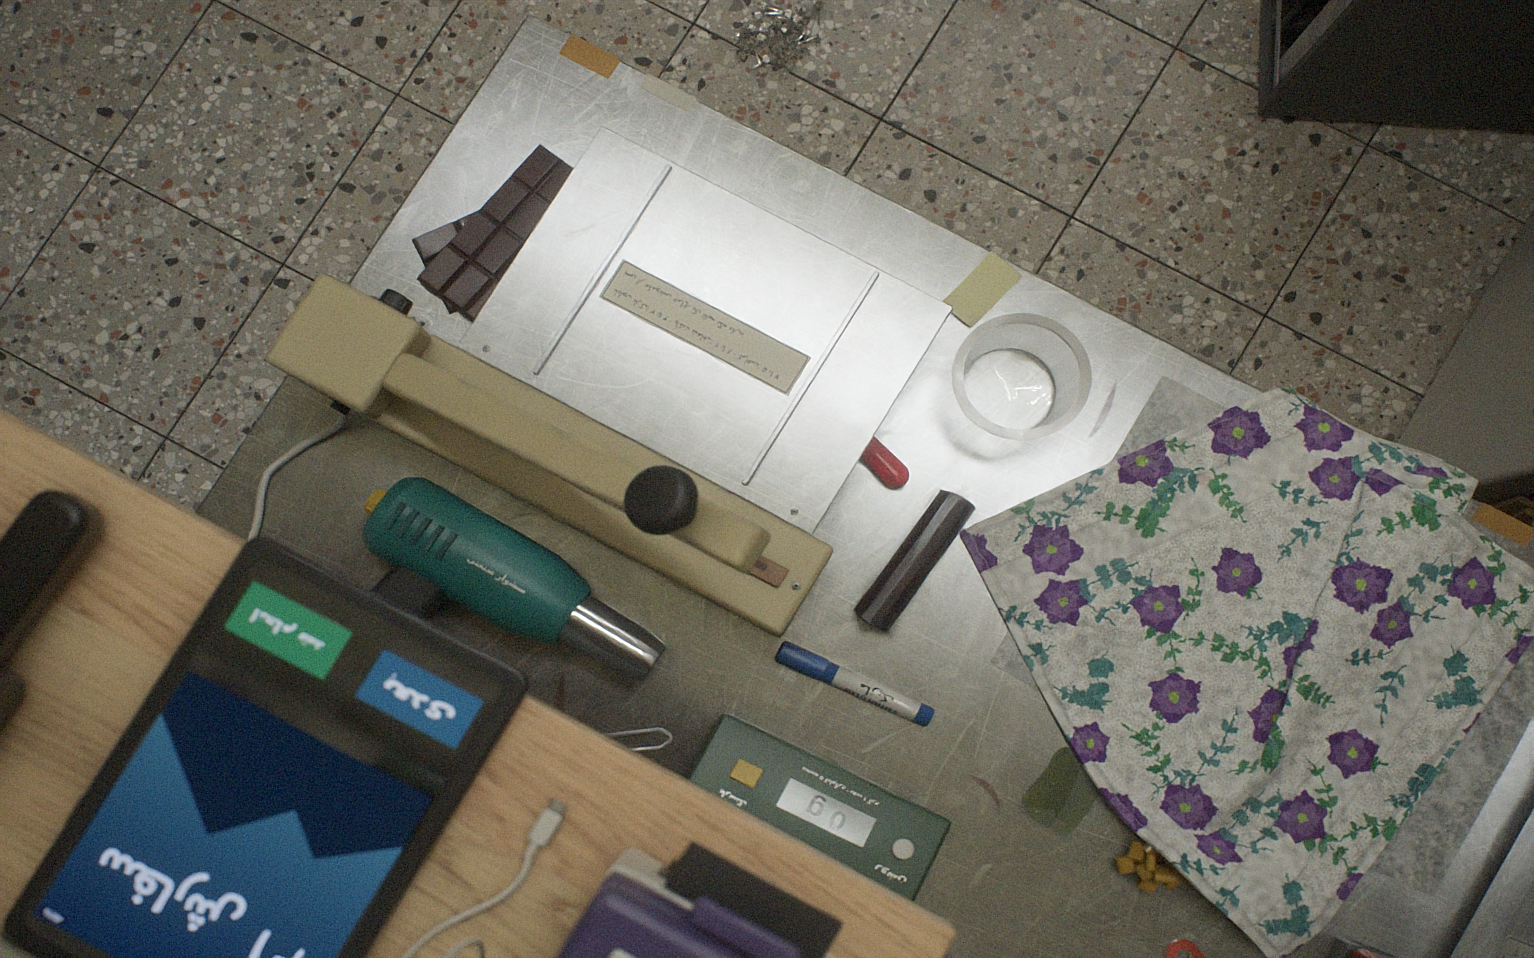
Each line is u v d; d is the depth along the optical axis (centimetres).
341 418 119.0
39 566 76.4
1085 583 118.9
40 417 212.4
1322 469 119.8
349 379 109.4
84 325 213.8
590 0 218.7
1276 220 214.8
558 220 115.9
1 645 76.7
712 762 114.6
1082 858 117.1
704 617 119.2
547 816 77.6
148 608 79.5
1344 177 215.4
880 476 119.0
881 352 114.7
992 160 215.9
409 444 120.8
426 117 216.9
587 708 118.5
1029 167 215.7
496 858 78.1
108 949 76.7
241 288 214.3
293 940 76.7
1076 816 116.6
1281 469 119.8
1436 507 117.9
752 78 217.3
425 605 114.1
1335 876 115.9
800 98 217.0
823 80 217.3
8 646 77.4
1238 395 121.0
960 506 117.0
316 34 218.3
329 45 218.2
